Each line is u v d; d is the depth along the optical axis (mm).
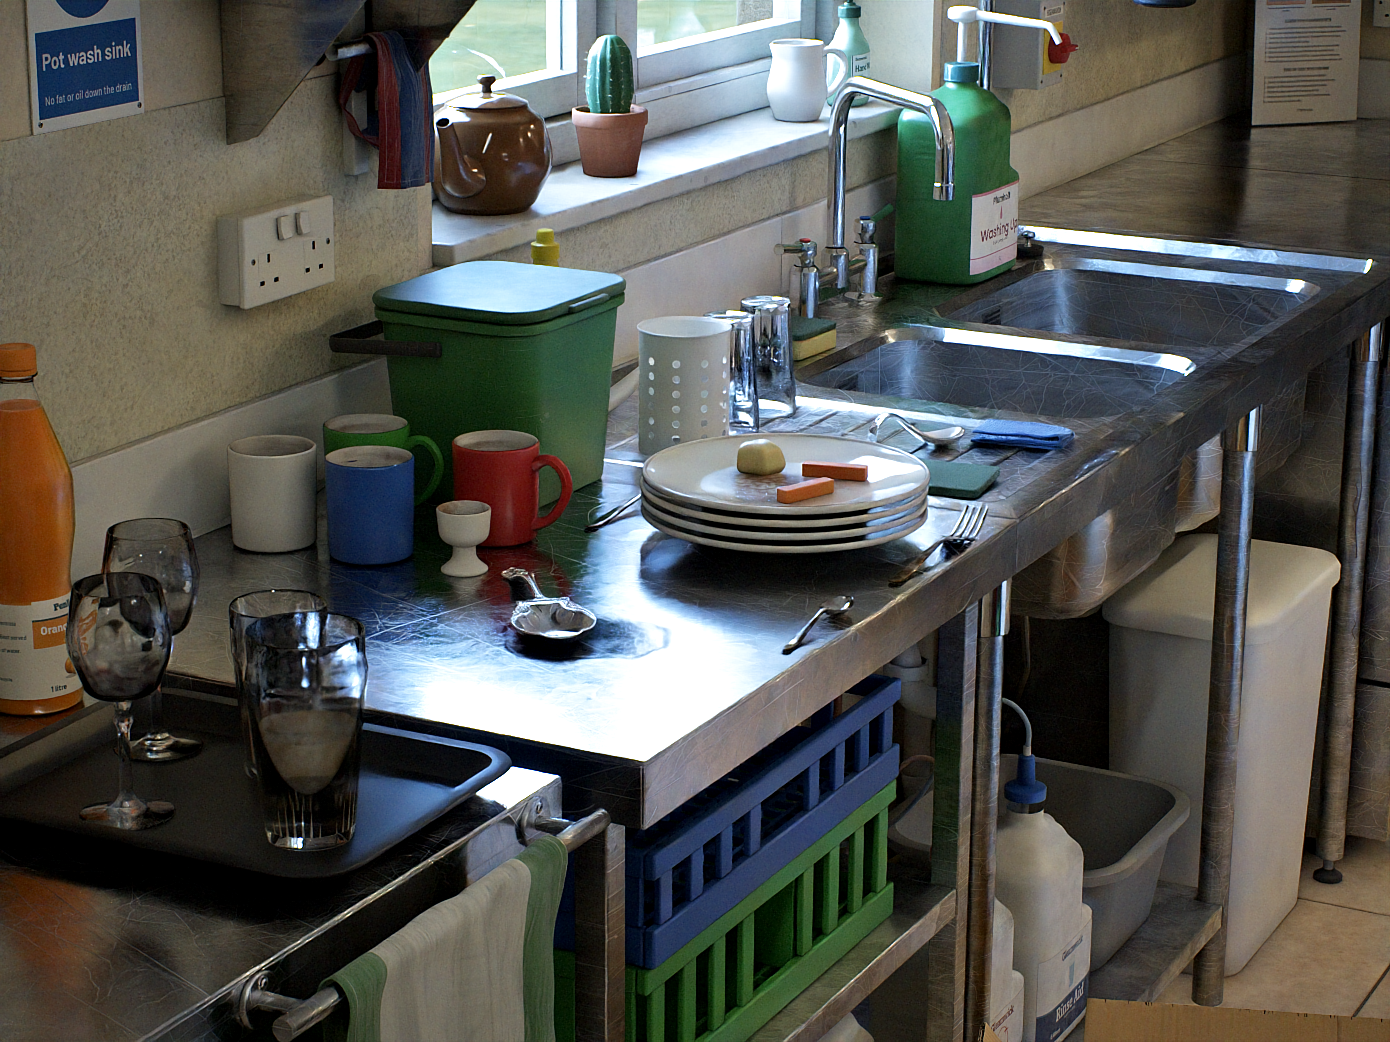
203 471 2794
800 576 2689
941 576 2715
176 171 2705
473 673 2427
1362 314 3906
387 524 2699
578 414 2925
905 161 4009
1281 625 3876
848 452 2887
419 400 2882
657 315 3559
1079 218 4412
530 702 2361
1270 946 4106
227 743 2256
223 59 2744
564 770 2272
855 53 4042
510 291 2893
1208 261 4199
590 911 2298
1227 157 4961
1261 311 4104
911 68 4222
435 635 2520
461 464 2753
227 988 1857
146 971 1875
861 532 2696
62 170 2564
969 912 3021
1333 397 4212
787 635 2527
